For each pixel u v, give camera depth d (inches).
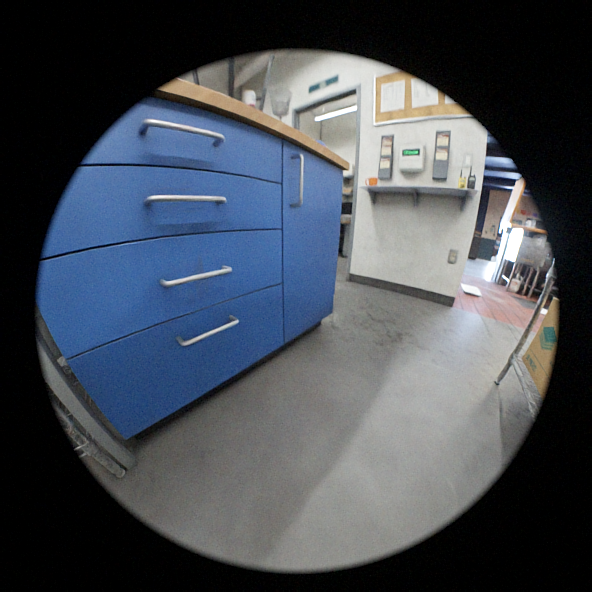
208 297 18.25
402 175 53.92
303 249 27.96
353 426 21.46
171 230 13.59
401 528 10.91
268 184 19.48
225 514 12.35
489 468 13.72
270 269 23.93
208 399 24.69
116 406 12.94
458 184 41.58
